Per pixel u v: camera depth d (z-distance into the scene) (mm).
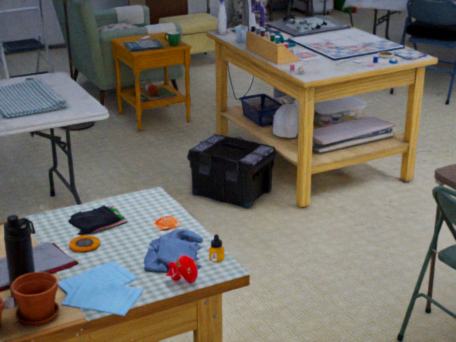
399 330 3723
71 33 6396
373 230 4569
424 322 3781
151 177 5215
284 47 4691
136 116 6216
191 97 6608
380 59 4784
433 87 6793
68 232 2775
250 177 4711
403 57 4795
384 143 5010
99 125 6046
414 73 4831
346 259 4284
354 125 5058
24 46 6272
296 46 5048
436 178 3548
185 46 5856
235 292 4001
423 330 3725
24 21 7617
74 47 6485
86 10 5953
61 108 4226
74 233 2768
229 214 4747
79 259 2613
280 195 4972
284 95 6004
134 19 6846
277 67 4661
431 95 6614
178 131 5935
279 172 5278
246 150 4861
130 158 5492
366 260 4275
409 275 4144
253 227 4602
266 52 4800
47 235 2757
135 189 5056
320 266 4220
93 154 5555
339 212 4767
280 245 4417
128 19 6822
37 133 4469
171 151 5599
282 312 3846
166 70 6289
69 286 2461
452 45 6357
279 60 4708
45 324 2298
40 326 2290
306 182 4742
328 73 4554
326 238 4487
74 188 4507
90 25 6007
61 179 4709
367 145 4983
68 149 4423
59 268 2554
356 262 4257
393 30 8434
